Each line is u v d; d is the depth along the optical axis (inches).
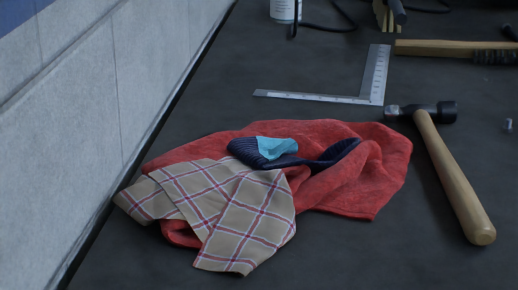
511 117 42.87
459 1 66.19
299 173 34.74
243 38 56.19
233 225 30.77
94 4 31.67
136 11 37.92
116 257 29.97
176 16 46.66
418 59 51.98
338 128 38.95
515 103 44.78
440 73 49.45
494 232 30.41
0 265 24.31
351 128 39.64
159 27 42.68
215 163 33.96
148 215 31.15
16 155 25.00
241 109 43.80
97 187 33.52
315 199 32.68
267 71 49.68
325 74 49.20
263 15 61.89
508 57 50.38
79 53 30.26
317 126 39.54
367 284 28.40
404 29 58.43
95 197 33.33
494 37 56.64
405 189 35.14
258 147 35.75
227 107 44.07
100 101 33.21
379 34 57.23
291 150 35.06
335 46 54.53
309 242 31.01
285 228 30.71
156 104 43.07
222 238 30.24
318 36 56.71
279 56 52.46
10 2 23.87
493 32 57.80
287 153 35.44
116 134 35.84
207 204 31.52
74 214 30.82
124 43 36.23
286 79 48.33
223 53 53.01
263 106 44.22
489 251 30.45
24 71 25.22
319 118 42.65
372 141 36.47
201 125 41.71
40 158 27.00
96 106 32.72
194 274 28.95
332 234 31.57
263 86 47.18
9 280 25.05
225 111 43.52
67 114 29.36
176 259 29.86
